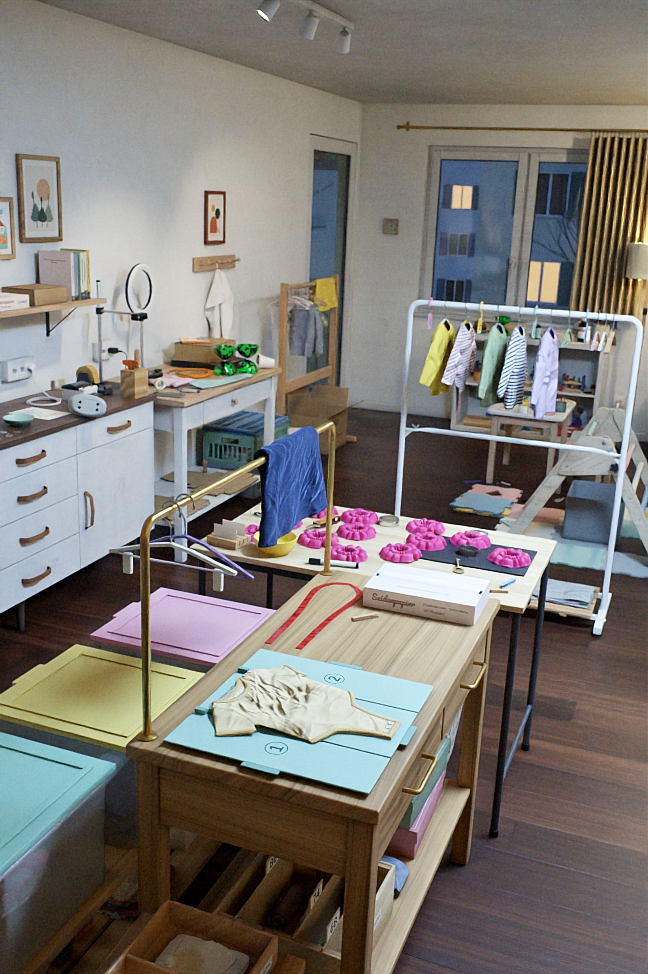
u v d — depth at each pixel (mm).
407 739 1777
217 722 1798
